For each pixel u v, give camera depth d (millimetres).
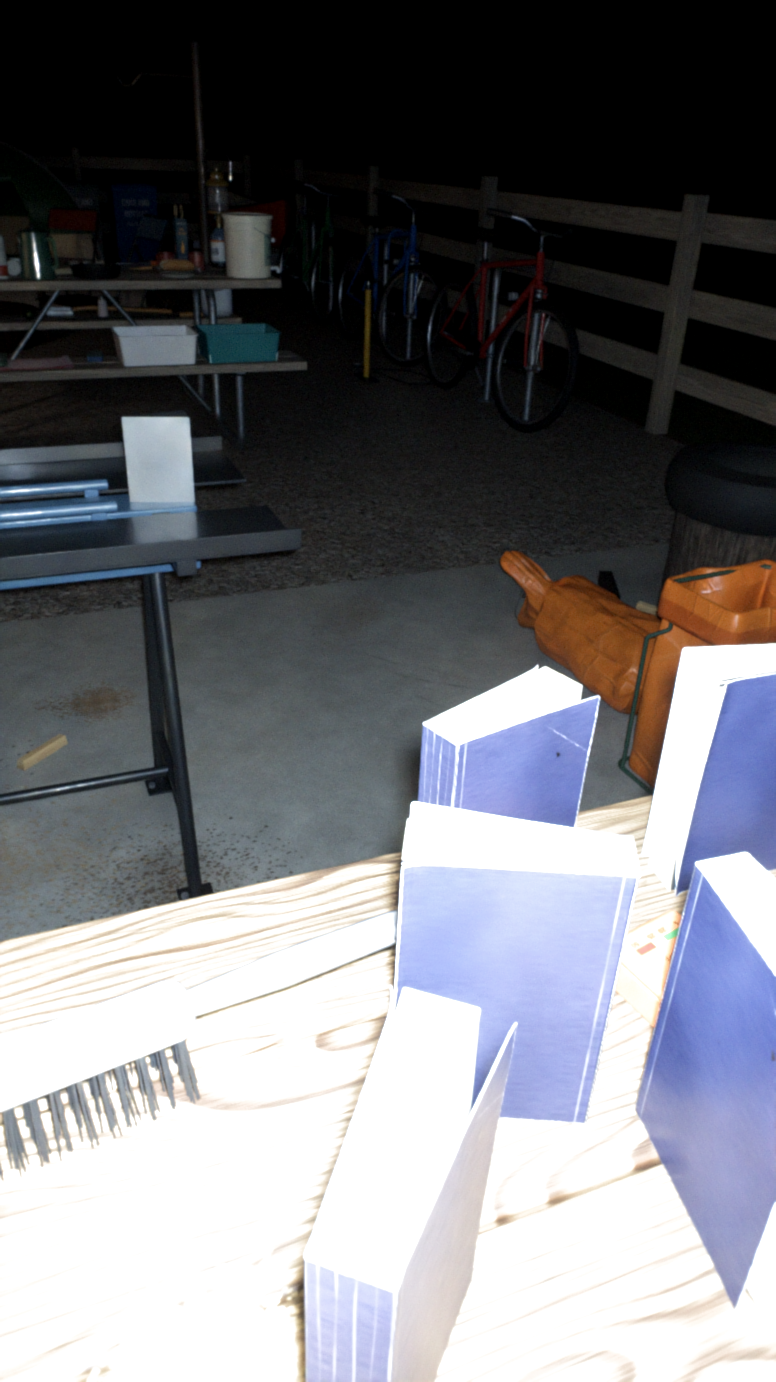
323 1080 546
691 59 12837
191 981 606
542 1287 451
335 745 2419
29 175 8236
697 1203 473
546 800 606
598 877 441
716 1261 459
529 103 30306
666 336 5035
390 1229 292
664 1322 439
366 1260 283
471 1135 338
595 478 4510
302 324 8026
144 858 2012
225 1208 478
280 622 3026
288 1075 548
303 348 7089
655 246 10004
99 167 11617
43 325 5110
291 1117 524
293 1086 541
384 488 4257
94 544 1512
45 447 1866
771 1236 428
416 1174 308
